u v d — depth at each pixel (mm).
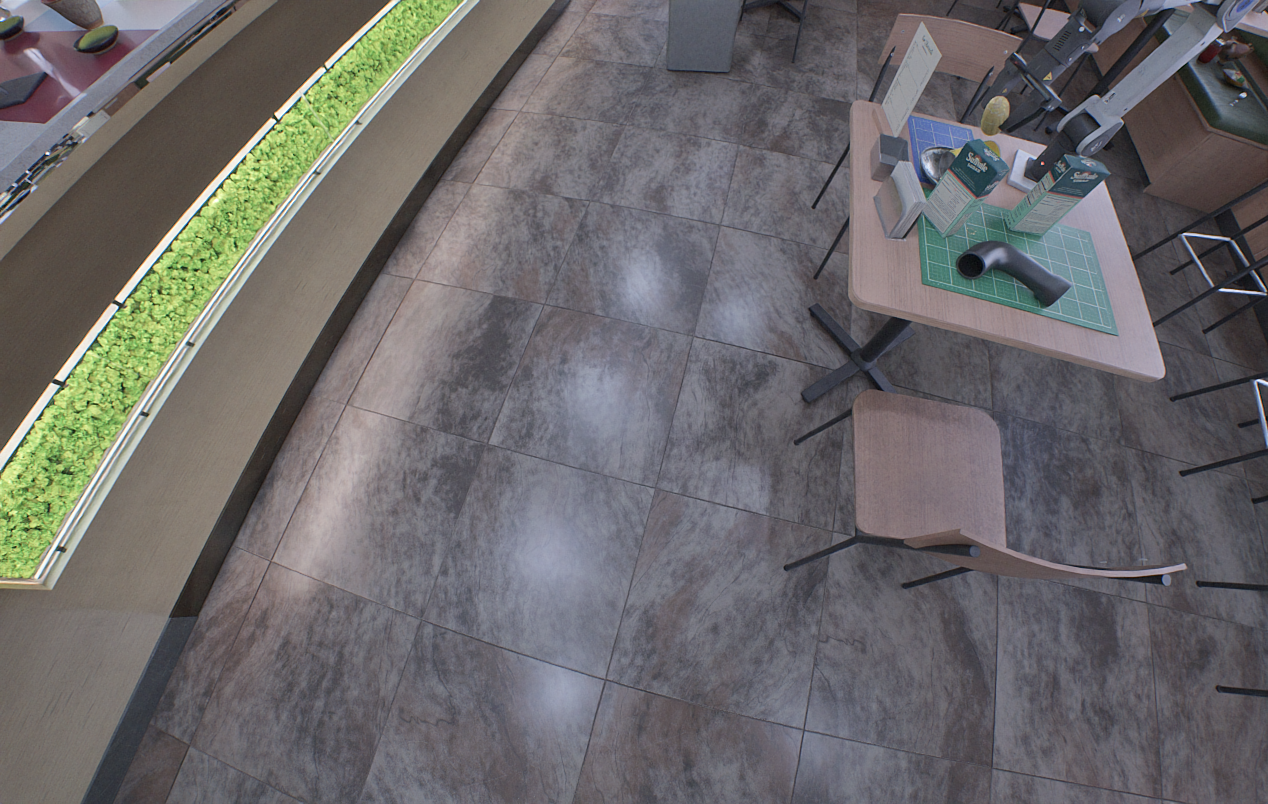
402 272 1755
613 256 1772
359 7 1372
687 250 1783
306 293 1482
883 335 1358
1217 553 1298
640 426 1495
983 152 706
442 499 1400
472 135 2092
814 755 1120
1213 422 1492
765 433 1484
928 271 817
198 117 1002
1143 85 689
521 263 1762
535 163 1998
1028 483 1408
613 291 1705
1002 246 775
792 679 1198
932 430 1010
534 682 1199
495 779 1101
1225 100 1636
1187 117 1777
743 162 1997
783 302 1686
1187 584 1262
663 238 1808
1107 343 761
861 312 1672
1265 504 1360
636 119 2124
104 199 856
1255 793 1020
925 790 1076
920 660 1207
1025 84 2264
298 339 1469
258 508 1382
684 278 1728
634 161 1996
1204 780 1043
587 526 1370
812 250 1789
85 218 832
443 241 1816
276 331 1404
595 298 1692
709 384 1553
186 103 953
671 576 1313
